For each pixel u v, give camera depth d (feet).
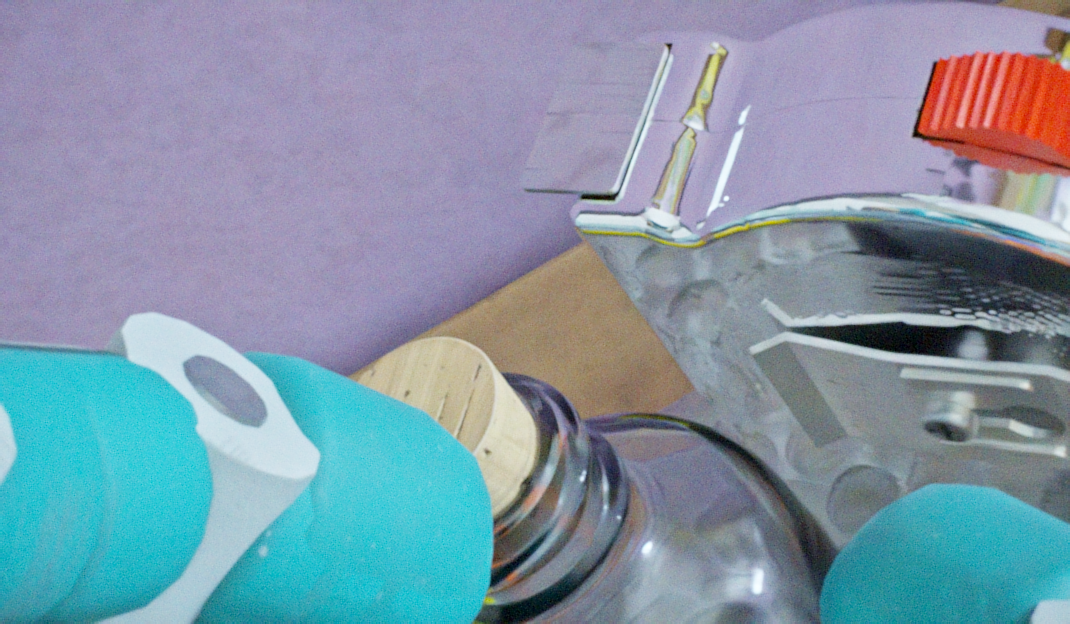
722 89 0.785
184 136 1.013
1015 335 0.742
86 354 0.444
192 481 0.443
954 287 0.726
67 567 0.412
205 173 1.033
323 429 0.486
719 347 0.825
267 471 0.457
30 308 1.066
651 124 0.783
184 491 0.440
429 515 0.504
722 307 0.795
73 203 1.025
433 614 0.511
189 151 1.021
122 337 0.462
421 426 0.518
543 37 1.028
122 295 1.076
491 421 0.574
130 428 0.428
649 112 0.786
